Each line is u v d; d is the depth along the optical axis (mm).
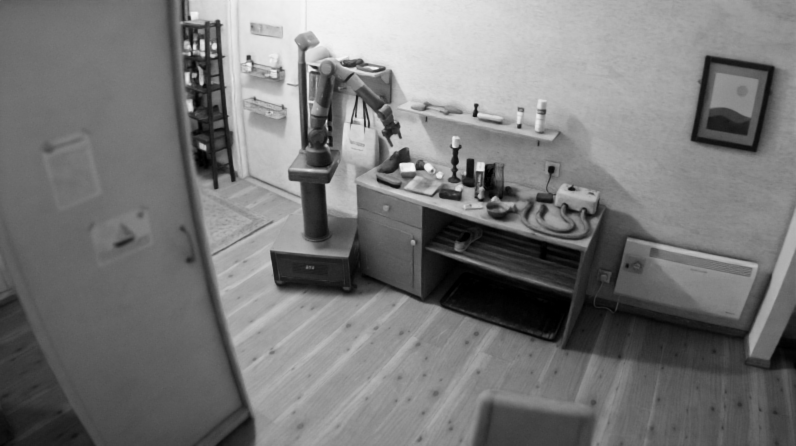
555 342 2462
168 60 1348
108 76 1162
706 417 1868
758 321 2249
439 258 2898
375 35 3110
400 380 2134
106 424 1134
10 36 882
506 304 2782
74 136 1078
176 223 1433
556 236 2284
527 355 2359
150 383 1319
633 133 2504
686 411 1921
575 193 2543
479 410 1192
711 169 2349
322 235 2838
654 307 2629
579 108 2612
